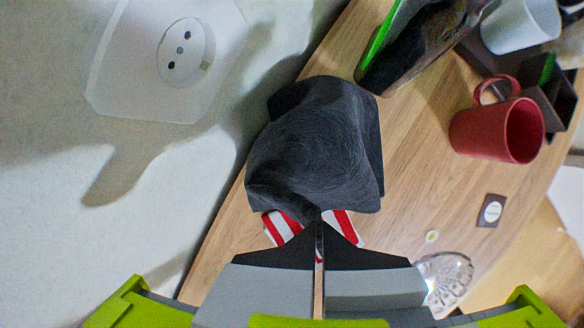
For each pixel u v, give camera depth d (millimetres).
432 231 250
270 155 142
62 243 61
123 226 110
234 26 89
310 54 279
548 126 164
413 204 249
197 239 327
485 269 249
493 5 165
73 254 71
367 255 70
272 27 138
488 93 202
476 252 246
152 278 208
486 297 1005
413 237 258
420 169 239
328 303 52
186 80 93
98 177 73
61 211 57
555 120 146
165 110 85
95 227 83
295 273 61
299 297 51
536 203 213
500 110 136
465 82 206
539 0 97
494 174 221
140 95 65
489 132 149
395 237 262
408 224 256
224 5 72
